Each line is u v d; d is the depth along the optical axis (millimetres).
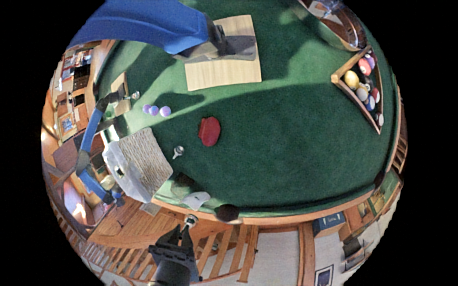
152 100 367
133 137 340
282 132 296
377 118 110
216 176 436
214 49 140
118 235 1009
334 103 207
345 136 227
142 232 1224
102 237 754
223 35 145
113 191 373
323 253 758
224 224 1342
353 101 169
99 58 1157
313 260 716
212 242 1102
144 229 1292
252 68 233
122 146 286
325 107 224
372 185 180
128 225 1311
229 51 218
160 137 434
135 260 656
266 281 772
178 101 342
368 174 212
